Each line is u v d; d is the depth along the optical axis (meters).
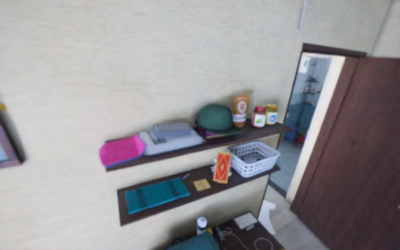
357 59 1.514
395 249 1.387
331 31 1.143
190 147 0.734
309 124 4.751
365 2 1.186
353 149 1.616
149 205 0.785
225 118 0.772
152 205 0.786
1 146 0.576
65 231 0.841
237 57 0.892
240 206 1.515
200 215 1.299
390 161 1.366
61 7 0.523
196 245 1.024
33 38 0.522
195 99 0.880
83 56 0.600
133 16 0.620
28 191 0.691
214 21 0.762
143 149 0.655
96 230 0.924
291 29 0.979
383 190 1.428
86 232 0.900
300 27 0.990
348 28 1.215
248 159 1.191
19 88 0.554
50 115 0.624
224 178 0.962
